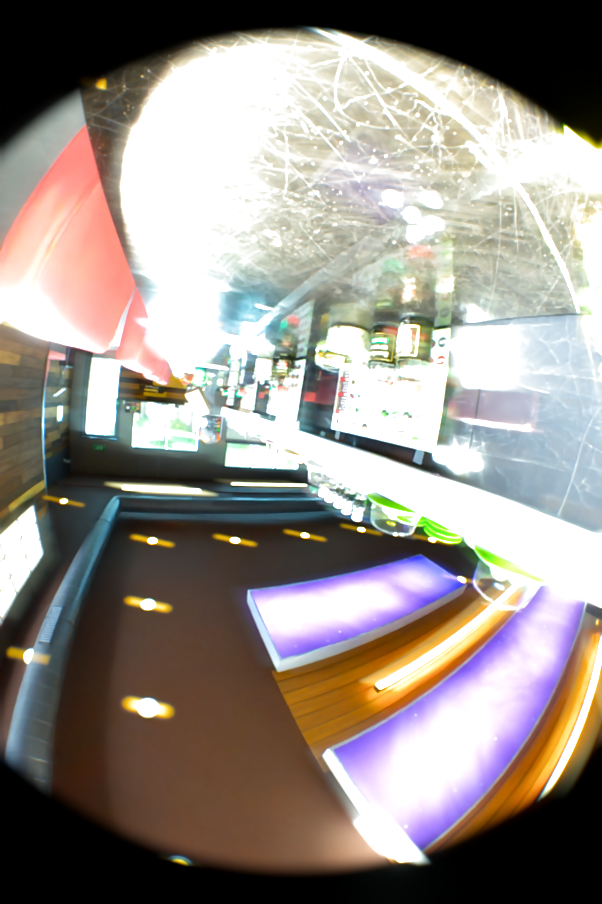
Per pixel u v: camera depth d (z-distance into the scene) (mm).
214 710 1246
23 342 1401
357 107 64
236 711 1275
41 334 1664
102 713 916
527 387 260
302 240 228
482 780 475
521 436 270
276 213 186
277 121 81
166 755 807
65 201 123
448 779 567
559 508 214
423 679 1607
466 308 288
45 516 2081
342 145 98
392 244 205
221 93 55
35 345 1607
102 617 1757
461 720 969
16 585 1286
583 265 106
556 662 1183
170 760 781
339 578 2748
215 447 6380
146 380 4015
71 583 1658
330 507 5323
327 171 126
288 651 1664
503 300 232
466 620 2343
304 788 743
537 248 125
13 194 357
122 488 4426
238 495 5764
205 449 6284
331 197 155
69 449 4828
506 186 84
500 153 60
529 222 104
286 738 1111
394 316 391
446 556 3998
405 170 108
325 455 693
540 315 222
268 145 104
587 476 185
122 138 74
